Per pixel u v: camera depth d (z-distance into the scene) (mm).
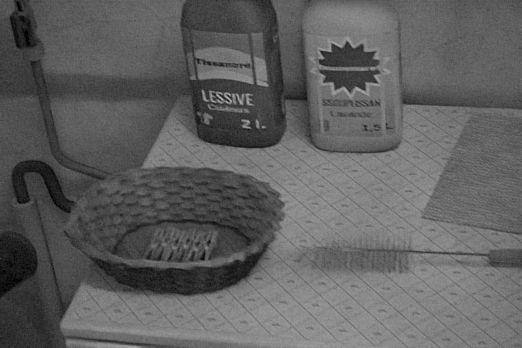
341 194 1653
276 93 1719
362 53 1627
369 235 1515
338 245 1497
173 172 1611
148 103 1969
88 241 1533
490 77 1798
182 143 1791
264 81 1693
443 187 1637
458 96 1830
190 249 1567
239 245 1574
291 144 1762
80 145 2054
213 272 1478
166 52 1903
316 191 1664
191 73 1721
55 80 1985
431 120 1777
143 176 1613
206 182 1607
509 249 1492
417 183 1656
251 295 1503
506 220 1567
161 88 1946
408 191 1644
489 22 1746
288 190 1672
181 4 1845
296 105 1845
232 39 1658
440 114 1787
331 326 1444
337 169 1700
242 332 1450
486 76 1799
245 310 1482
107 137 2030
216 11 1648
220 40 1665
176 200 1620
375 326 1437
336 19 1608
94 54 1936
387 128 1697
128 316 1493
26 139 2073
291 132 1787
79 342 1504
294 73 1872
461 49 1782
